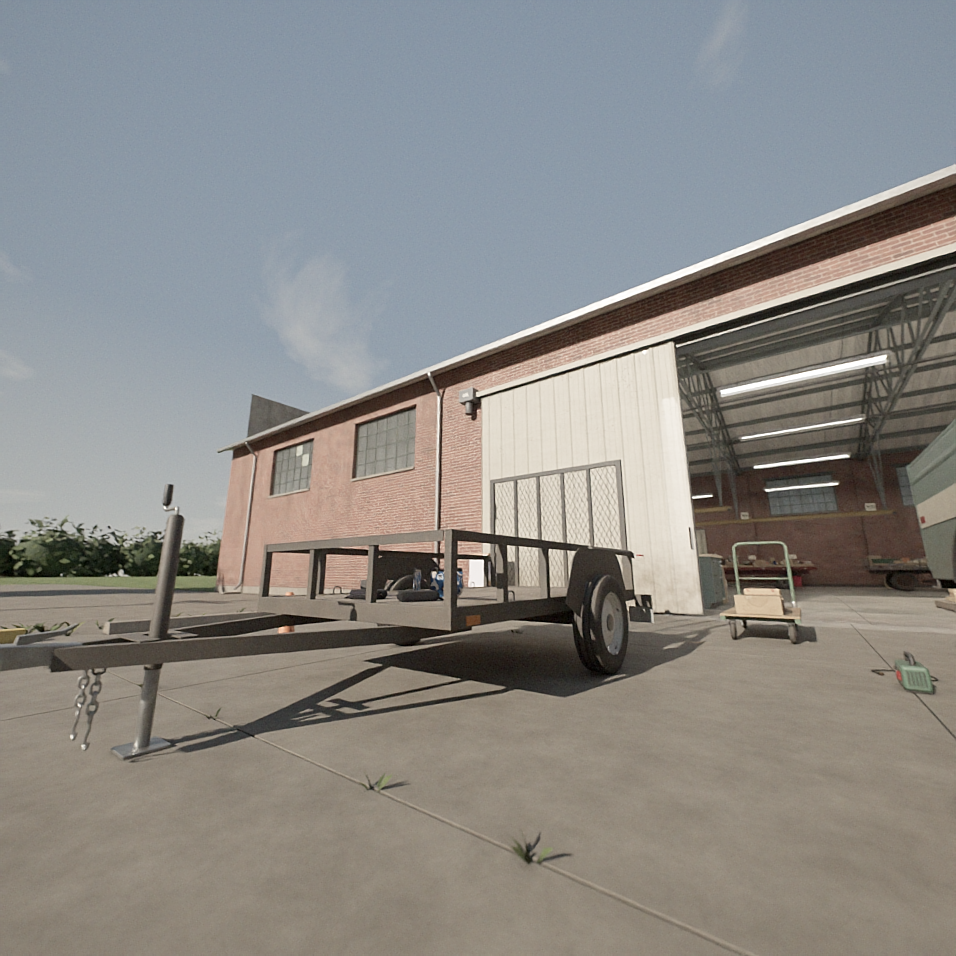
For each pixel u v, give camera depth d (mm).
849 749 1495
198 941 724
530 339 8650
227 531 15373
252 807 1139
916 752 1468
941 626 4817
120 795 1204
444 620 1769
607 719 1811
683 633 4347
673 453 6597
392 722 1785
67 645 1379
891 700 2061
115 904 806
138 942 723
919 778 1284
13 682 2474
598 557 2841
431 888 844
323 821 1073
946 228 5217
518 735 1636
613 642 2770
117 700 2112
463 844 980
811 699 2083
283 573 12700
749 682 2408
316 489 12428
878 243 5589
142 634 1669
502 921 763
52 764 1402
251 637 1611
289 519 13022
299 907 797
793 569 14956
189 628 1870
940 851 949
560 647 3561
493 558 4633
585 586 2656
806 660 2999
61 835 1020
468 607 1853
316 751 1496
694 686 2328
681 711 1911
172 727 1737
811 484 16677
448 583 1791
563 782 1268
